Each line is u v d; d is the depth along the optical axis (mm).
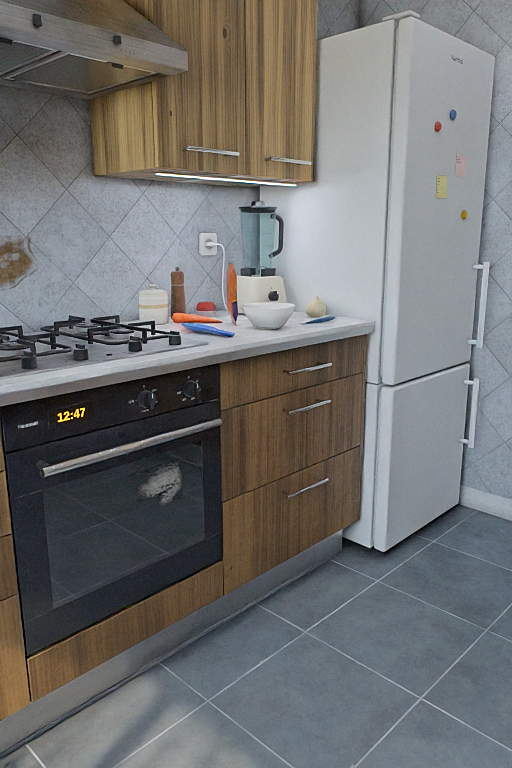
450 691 1640
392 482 2230
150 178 2012
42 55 1413
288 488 1954
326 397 2020
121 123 1770
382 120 1974
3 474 1258
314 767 1407
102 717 1554
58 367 1335
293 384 1885
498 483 2624
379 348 2138
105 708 1584
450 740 1481
